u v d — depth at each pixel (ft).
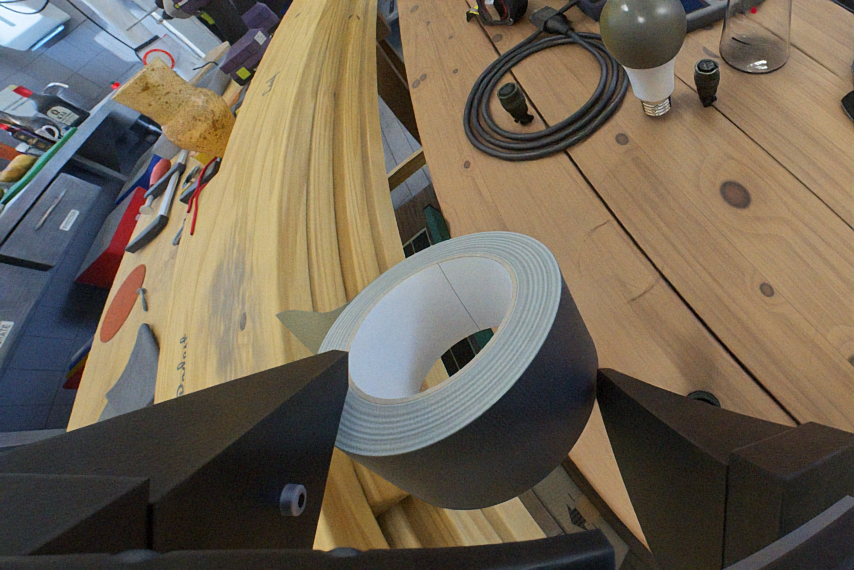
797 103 1.004
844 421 0.588
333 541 0.167
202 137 0.560
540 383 0.262
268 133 0.510
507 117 0.974
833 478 0.164
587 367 0.353
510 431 0.228
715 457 0.184
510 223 0.797
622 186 0.855
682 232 0.797
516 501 0.462
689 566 0.171
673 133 0.940
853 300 0.718
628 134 0.937
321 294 0.420
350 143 0.740
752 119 0.969
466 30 1.245
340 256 0.537
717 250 0.776
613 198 0.838
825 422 0.589
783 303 0.717
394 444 0.164
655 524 0.214
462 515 0.349
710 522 0.170
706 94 0.941
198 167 0.729
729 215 0.820
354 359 0.238
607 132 0.941
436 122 0.971
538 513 1.142
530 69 1.085
